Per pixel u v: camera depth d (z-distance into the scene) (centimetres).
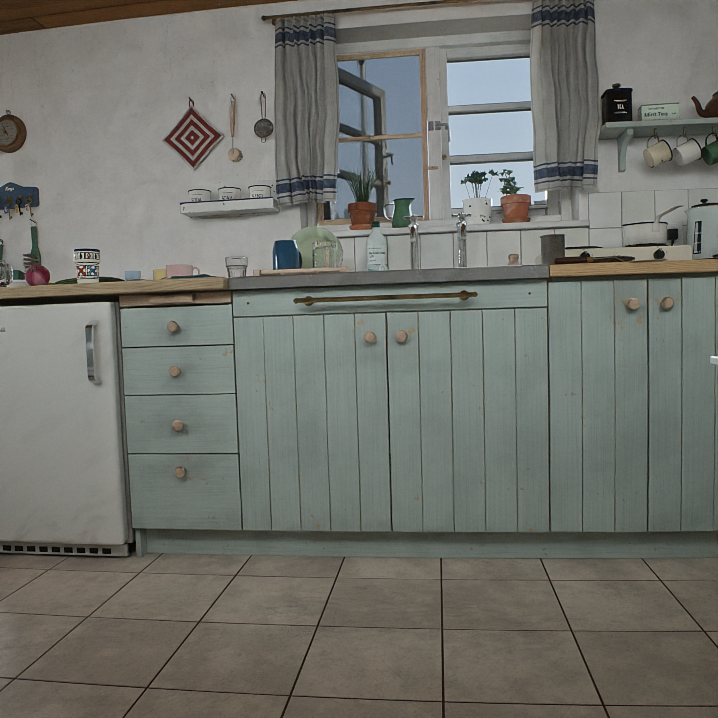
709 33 227.5
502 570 187.3
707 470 181.8
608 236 235.6
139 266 259.0
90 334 193.3
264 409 196.4
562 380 185.2
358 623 156.9
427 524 192.6
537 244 238.9
